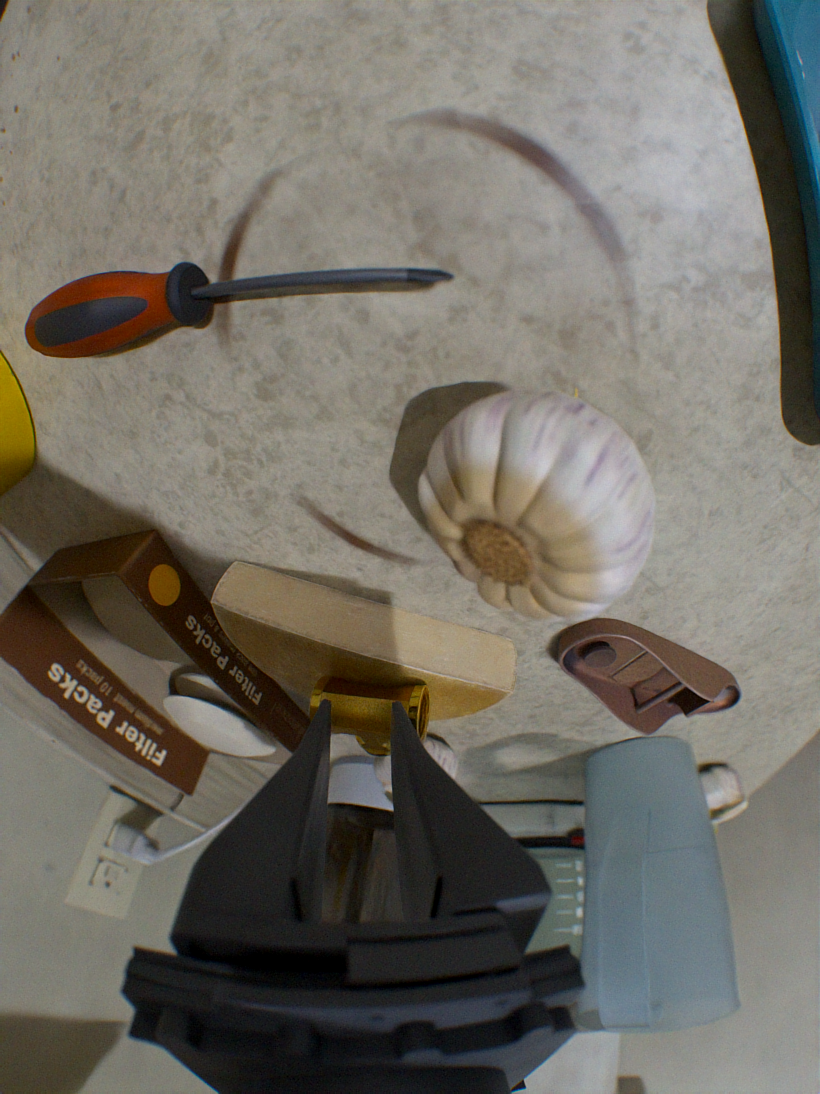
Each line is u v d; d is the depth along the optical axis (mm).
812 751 476
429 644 174
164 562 175
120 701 227
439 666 168
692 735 245
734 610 161
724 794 254
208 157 75
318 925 51
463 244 90
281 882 59
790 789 451
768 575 145
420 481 106
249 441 137
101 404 131
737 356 95
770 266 75
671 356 99
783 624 163
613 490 71
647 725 190
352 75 61
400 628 176
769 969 266
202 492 155
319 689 165
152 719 250
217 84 60
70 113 57
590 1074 145
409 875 89
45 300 83
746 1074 166
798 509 122
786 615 159
